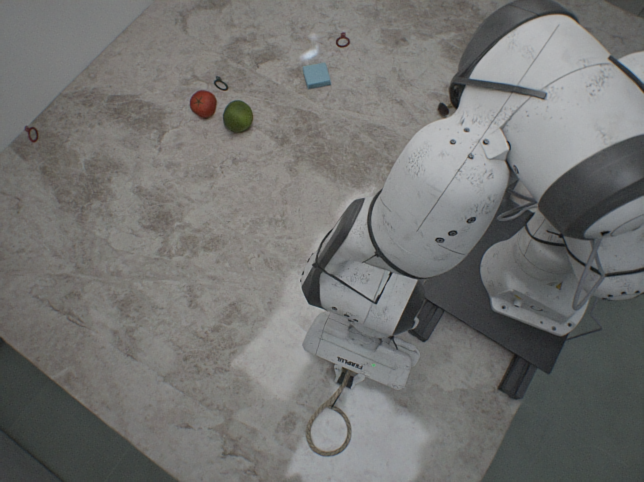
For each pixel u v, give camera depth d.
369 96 1.168
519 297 0.883
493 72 0.380
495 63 0.380
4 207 1.067
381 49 1.219
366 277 0.672
